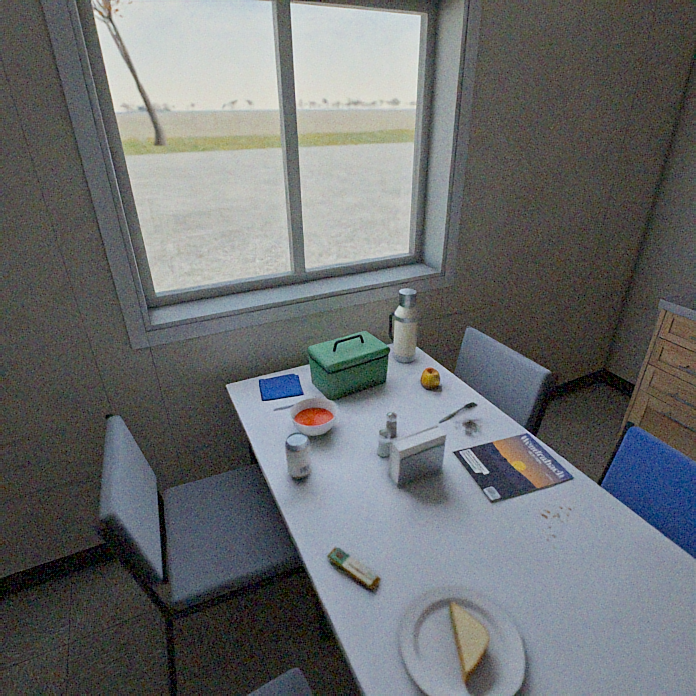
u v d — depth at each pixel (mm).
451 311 2102
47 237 1258
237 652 1512
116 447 1212
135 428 1633
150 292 1603
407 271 1975
